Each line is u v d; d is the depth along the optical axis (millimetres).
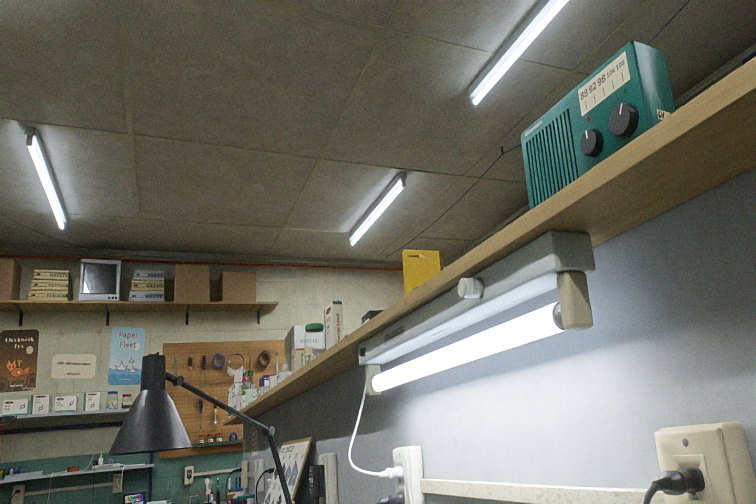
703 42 2929
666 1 2609
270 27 2502
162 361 1047
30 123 2980
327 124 3282
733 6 2692
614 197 514
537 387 744
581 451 665
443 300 788
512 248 628
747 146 441
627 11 2647
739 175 492
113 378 4592
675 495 473
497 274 663
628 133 504
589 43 2843
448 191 4347
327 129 3333
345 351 1200
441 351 827
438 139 3582
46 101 2831
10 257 4477
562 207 532
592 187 496
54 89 2750
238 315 5134
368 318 1526
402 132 3453
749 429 478
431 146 3658
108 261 4545
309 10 2419
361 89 2995
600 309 643
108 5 2292
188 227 4519
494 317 843
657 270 571
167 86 2820
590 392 654
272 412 2473
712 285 513
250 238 4881
